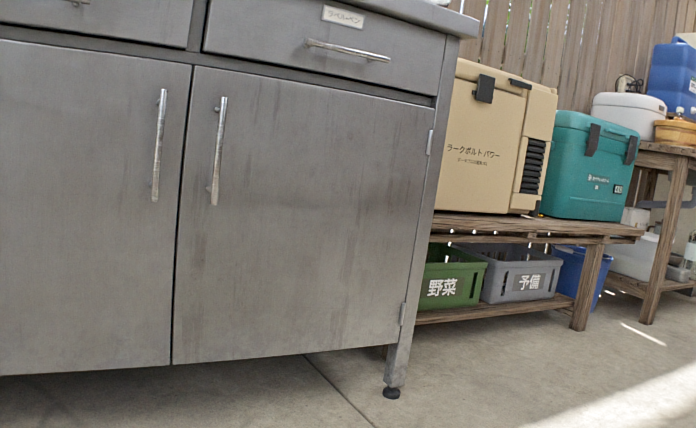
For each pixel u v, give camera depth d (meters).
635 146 1.835
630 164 1.858
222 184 0.824
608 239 1.738
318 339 0.995
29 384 0.915
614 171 1.827
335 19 0.859
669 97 2.318
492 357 1.466
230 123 0.807
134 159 0.738
